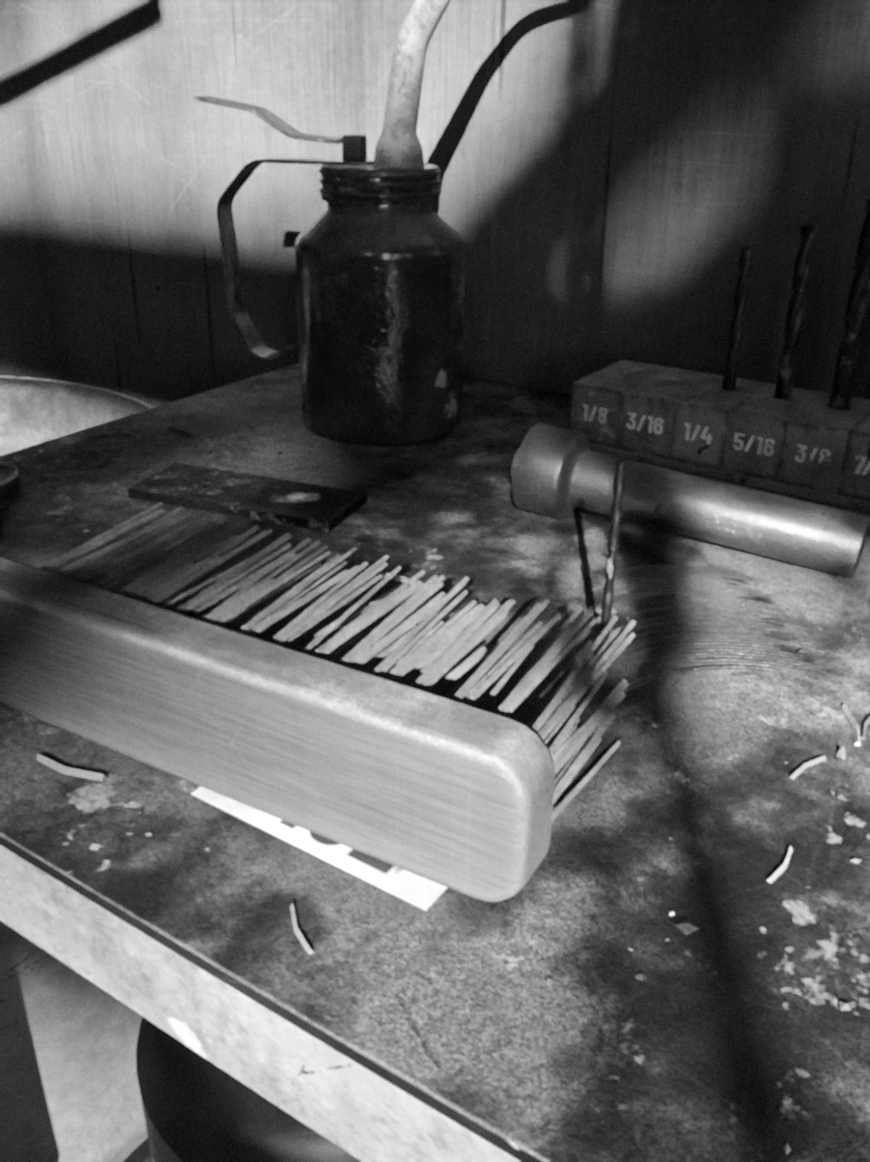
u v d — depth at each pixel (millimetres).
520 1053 199
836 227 523
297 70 669
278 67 676
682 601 376
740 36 516
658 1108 189
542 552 413
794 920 232
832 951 224
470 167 626
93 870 244
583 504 431
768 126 524
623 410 507
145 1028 593
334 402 525
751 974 218
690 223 564
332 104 664
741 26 514
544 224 612
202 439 537
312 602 318
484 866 229
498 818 222
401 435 528
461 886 236
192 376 827
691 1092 192
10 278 913
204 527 432
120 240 818
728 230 554
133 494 459
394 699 236
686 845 255
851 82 496
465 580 296
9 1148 708
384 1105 209
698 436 490
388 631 302
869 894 240
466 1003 210
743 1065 197
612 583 316
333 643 273
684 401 488
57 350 912
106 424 559
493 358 665
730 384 508
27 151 841
